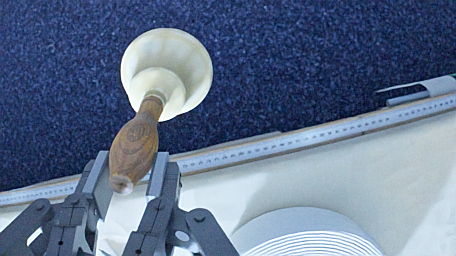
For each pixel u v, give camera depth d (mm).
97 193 155
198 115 1188
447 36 1106
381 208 341
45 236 141
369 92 1141
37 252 135
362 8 1131
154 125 197
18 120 1246
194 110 1188
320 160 345
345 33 1140
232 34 1170
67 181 426
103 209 162
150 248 118
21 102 1242
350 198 343
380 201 340
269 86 1167
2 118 1254
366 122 393
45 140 1238
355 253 266
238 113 1178
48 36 1223
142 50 267
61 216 134
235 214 352
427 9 1109
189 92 266
